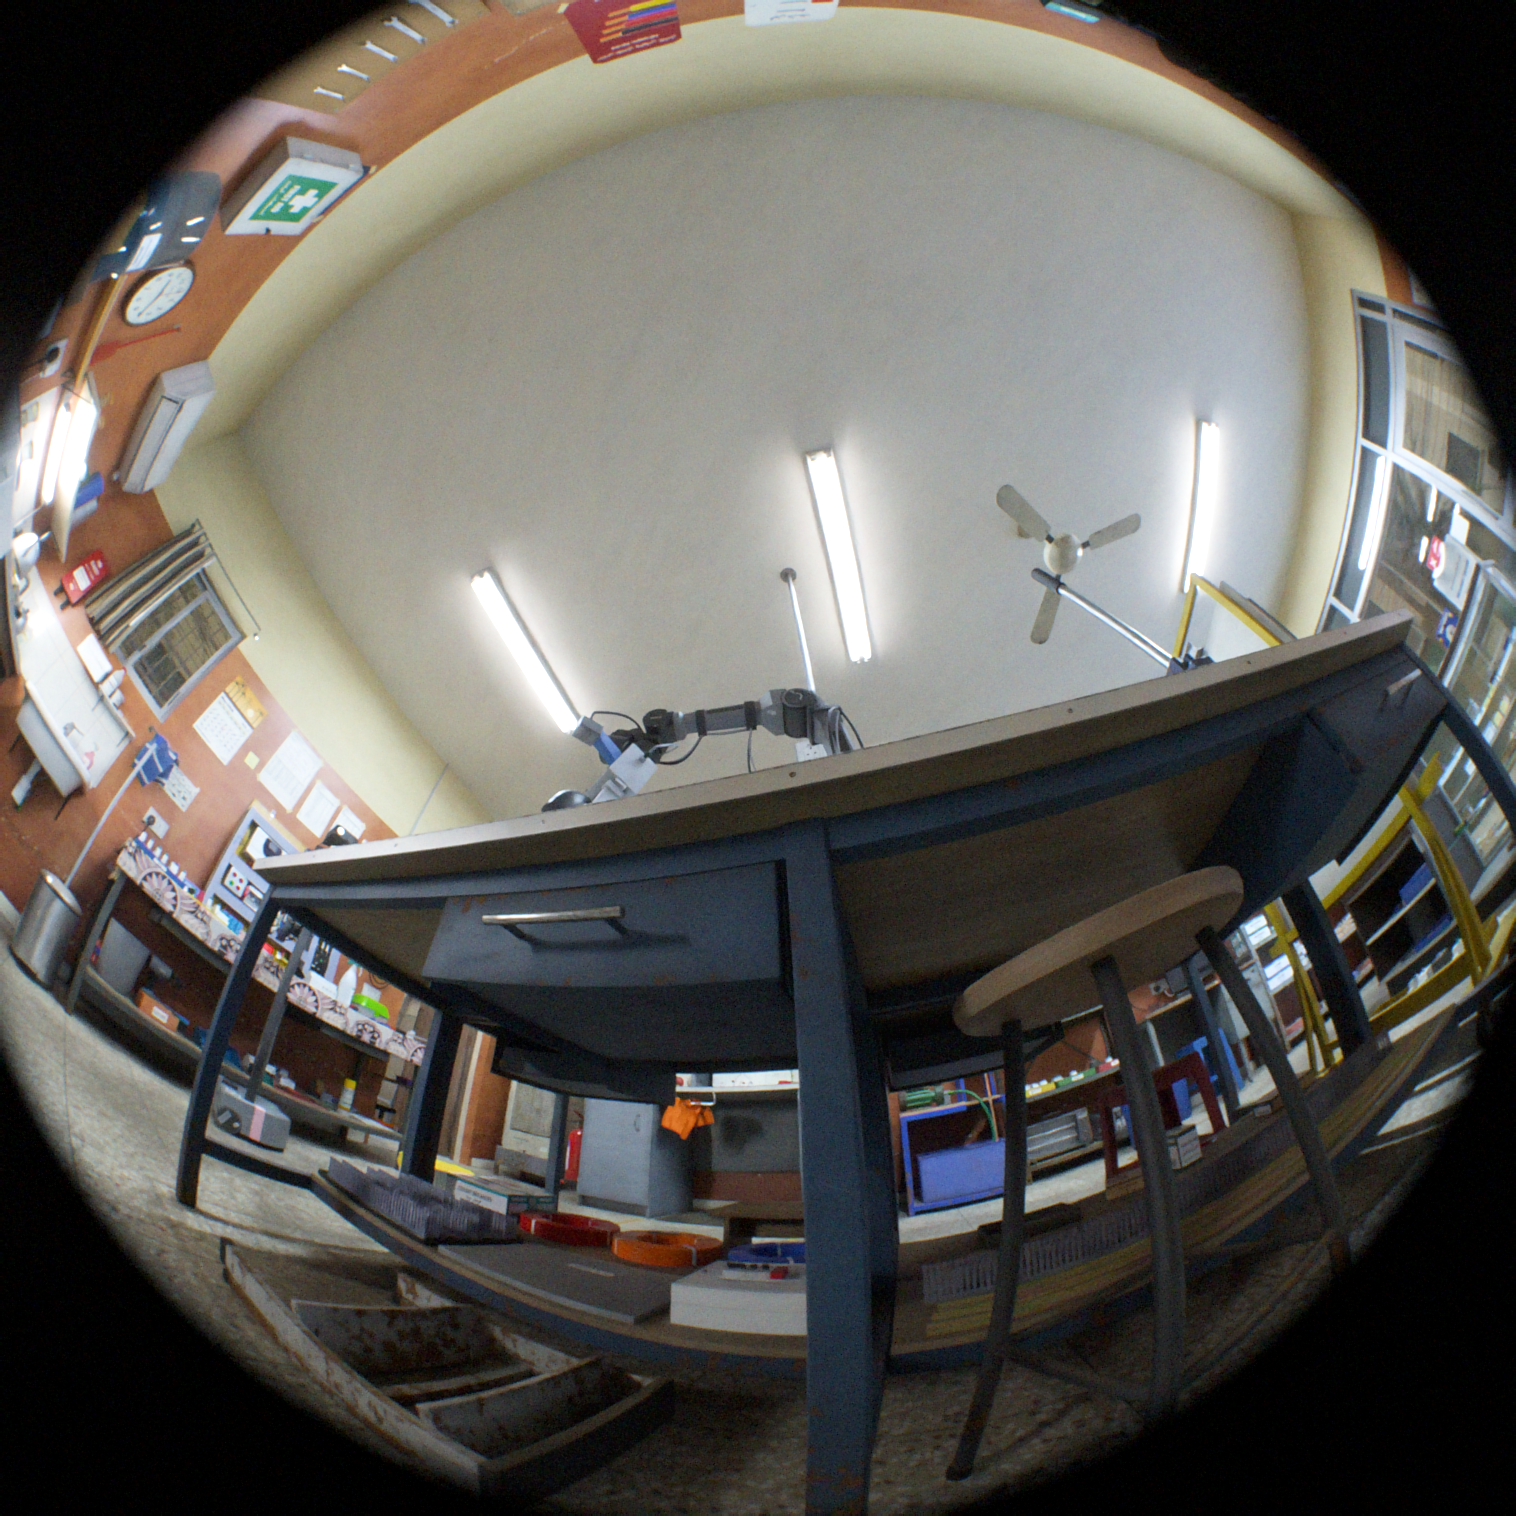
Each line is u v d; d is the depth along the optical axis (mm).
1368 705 249
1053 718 389
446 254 1187
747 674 2888
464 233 1130
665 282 1462
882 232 1266
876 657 2801
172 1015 638
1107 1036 2115
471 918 478
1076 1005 392
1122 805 469
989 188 1000
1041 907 635
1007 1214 243
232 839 1453
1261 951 1867
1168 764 364
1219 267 820
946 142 856
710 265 1414
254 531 1752
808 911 386
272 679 1932
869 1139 623
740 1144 2361
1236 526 1933
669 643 2738
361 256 891
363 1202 396
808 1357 117
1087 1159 1525
